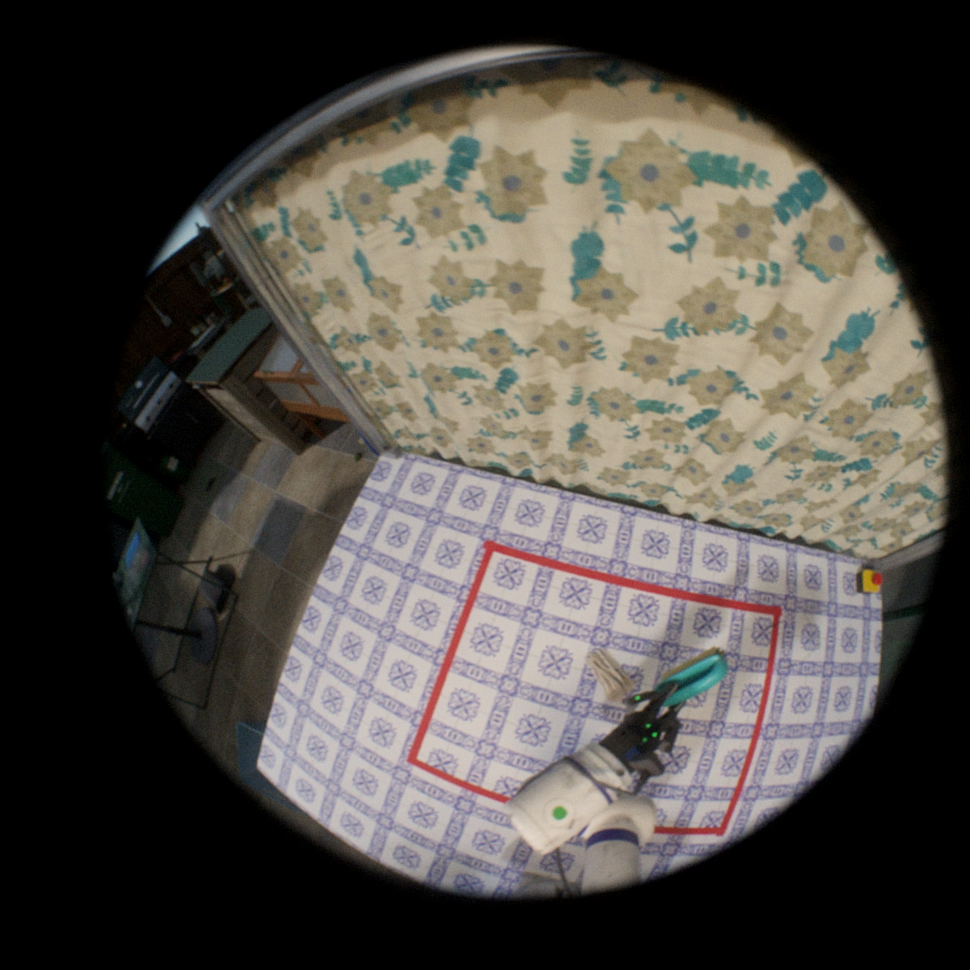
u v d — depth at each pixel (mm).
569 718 591
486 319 458
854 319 221
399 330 529
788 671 543
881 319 192
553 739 568
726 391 420
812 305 242
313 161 242
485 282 399
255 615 1454
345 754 552
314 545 1675
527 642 696
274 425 1785
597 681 630
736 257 252
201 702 1102
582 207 267
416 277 418
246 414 1731
